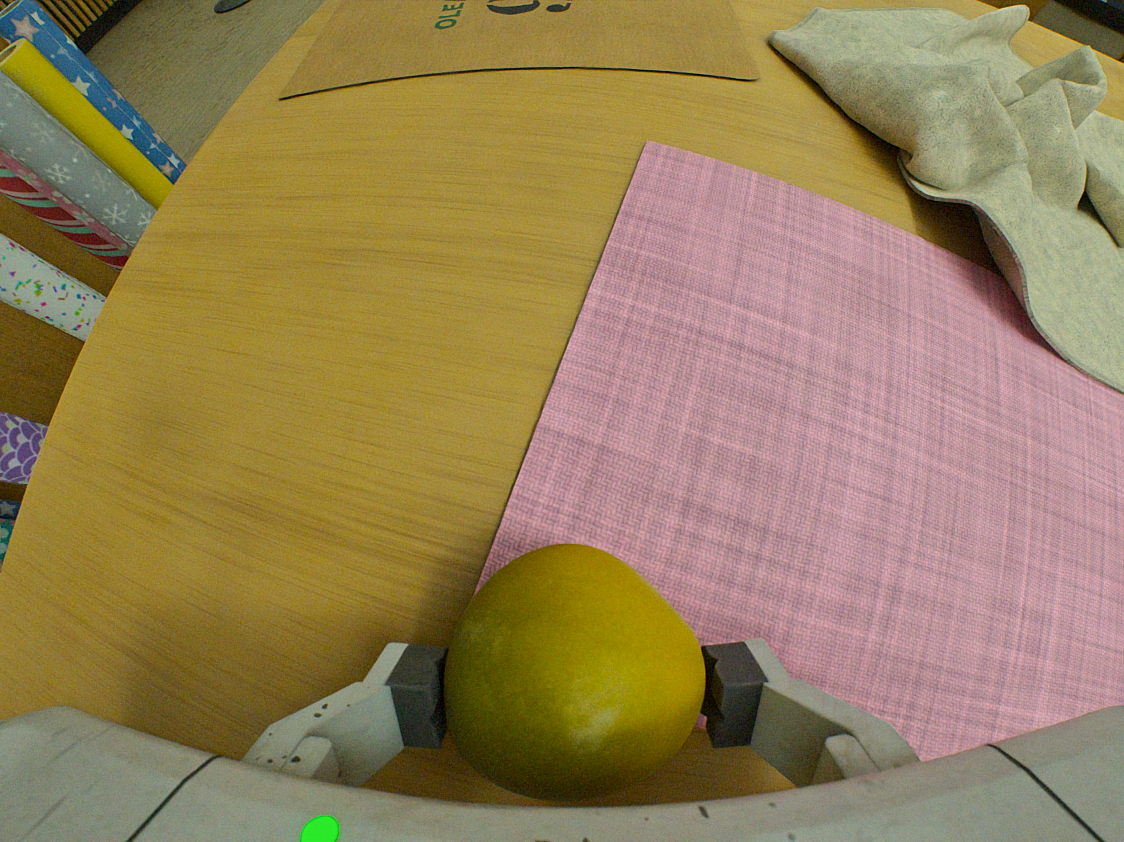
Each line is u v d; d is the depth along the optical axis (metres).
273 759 0.053
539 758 0.062
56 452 0.142
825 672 0.107
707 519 0.122
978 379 0.129
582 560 0.082
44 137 0.168
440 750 0.109
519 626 0.071
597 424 0.132
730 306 0.141
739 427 0.129
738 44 0.188
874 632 0.109
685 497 0.124
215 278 0.161
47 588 0.125
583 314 0.142
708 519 0.122
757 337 0.137
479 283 0.150
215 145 0.190
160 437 0.141
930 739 0.098
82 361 0.155
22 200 0.227
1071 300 0.137
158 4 1.891
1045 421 0.123
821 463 0.125
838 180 0.160
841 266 0.144
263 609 0.122
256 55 1.470
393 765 0.108
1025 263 0.119
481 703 0.067
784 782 0.101
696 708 0.071
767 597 0.115
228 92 1.394
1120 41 1.478
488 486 0.131
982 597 0.108
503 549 0.123
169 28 1.721
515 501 0.126
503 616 0.074
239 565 0.126
